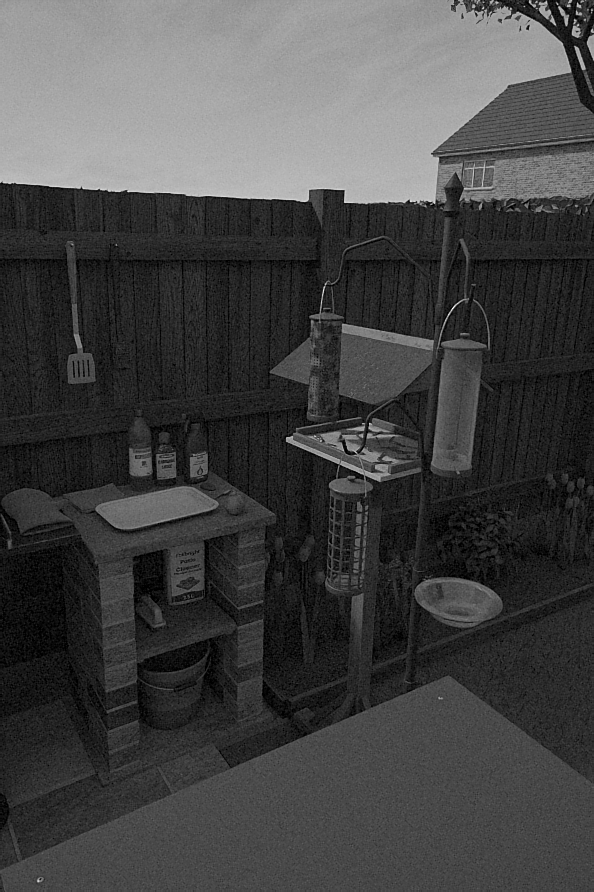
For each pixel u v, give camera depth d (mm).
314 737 1217
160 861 978
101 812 2208
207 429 2847
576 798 1109
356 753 1184
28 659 2684
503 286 3544
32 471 2507
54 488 2564
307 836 1023
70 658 2632
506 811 1079
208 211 2598
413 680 1780
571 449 4225
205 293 2685
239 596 2434
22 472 2486
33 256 2275
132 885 944
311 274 2898
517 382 3800
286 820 1049
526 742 1223
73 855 985
